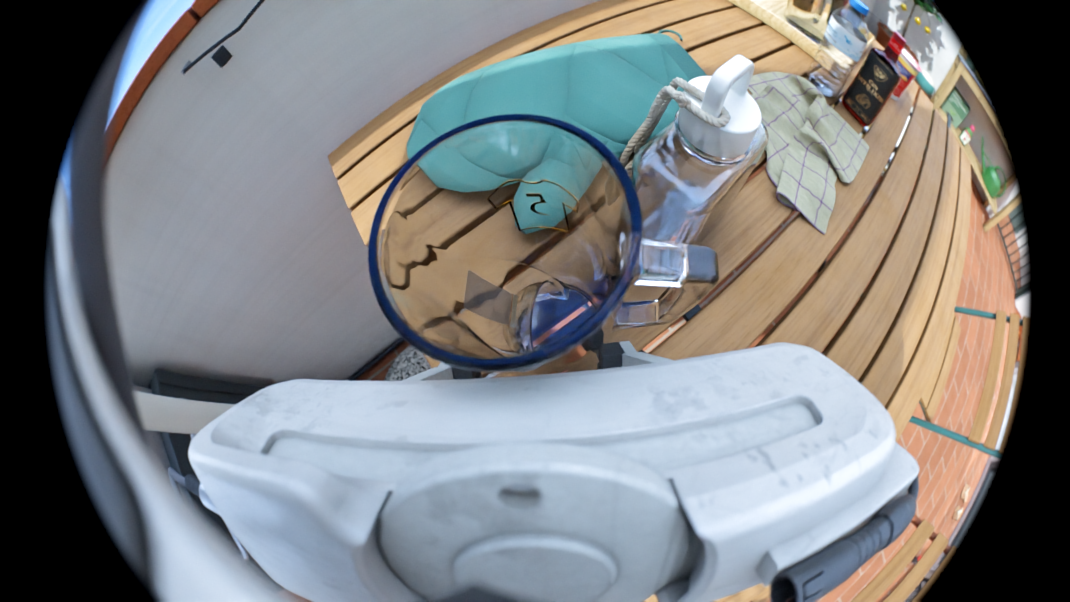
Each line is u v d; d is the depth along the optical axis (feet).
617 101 0.922
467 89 1.036
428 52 1.281
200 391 1.541
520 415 0.286
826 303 0.818
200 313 1.409
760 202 0.926
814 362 0.286
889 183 0.857
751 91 1.030
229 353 1.840
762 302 0.856
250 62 0.750
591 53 0.989
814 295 0.831
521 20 1.381
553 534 0.166
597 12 1.247
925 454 2.059
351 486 0.174
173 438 1.069
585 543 0.165
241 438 0.216
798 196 0.887
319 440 0.256
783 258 0.874
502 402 0.310
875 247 0.820
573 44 1.046
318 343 2.595
